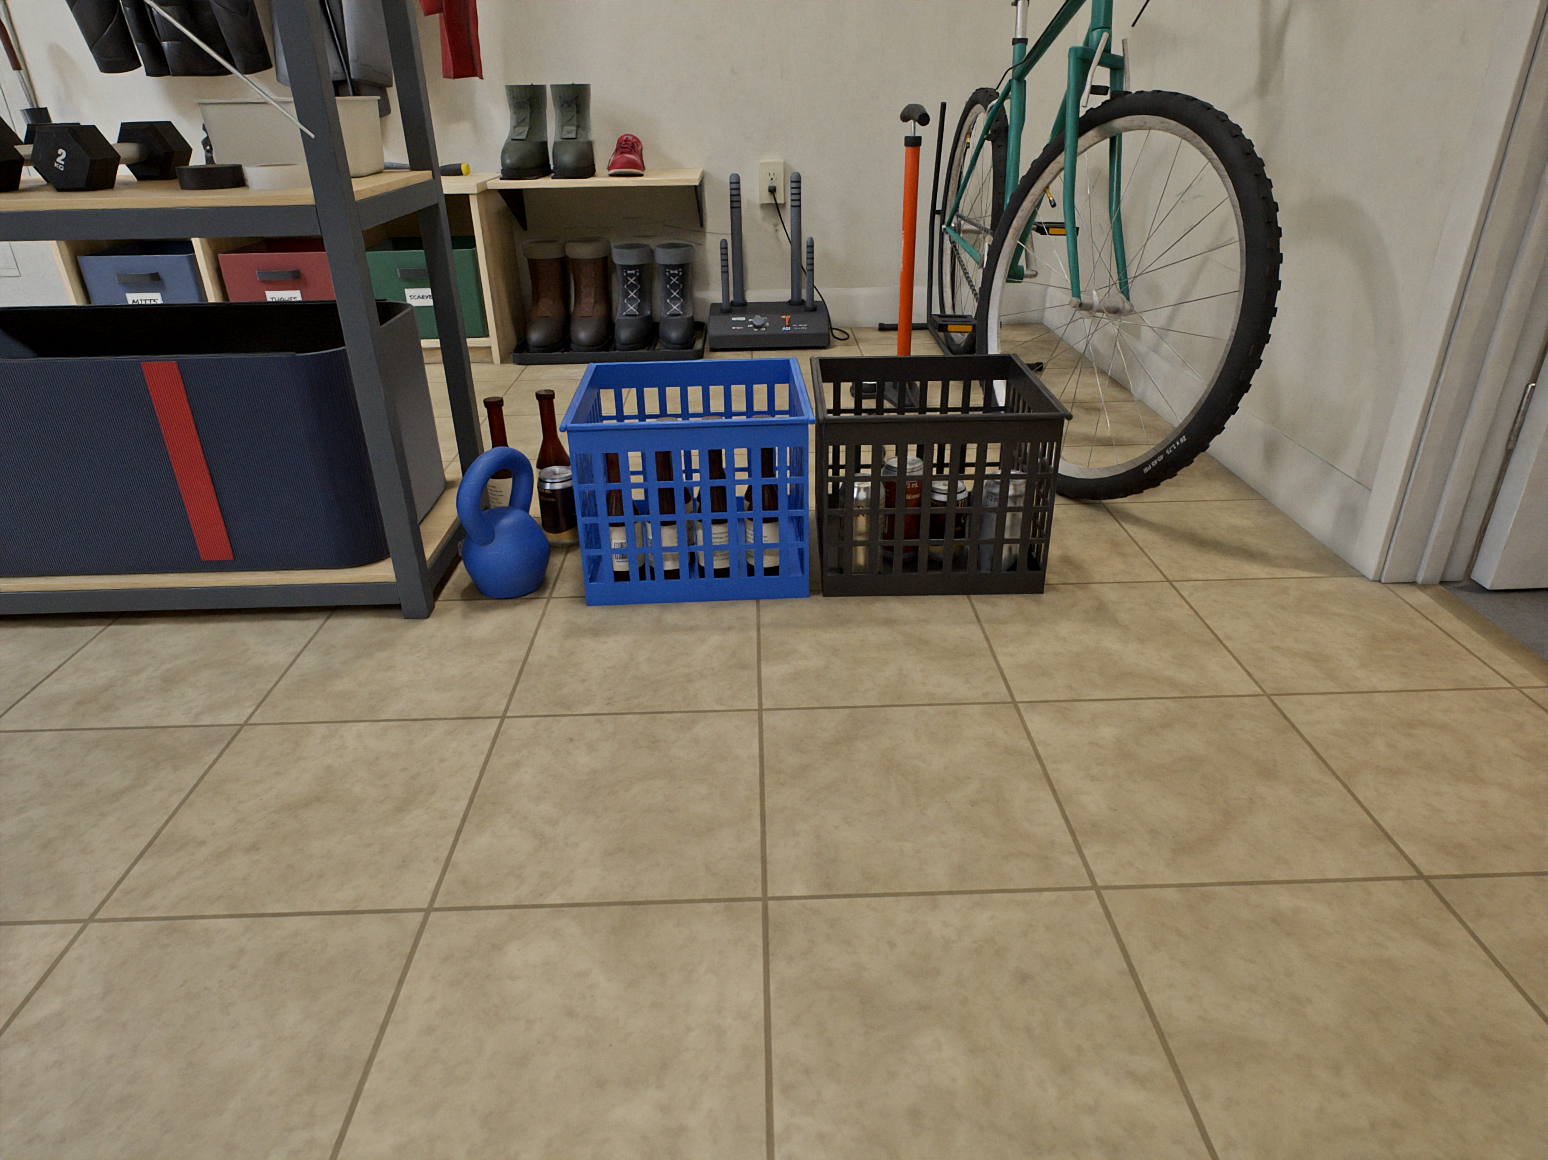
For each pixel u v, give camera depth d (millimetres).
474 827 987
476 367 2644
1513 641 1274
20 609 1356
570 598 1429
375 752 1102
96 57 2513
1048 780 1039
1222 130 1412
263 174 1192
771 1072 736
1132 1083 723
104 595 1350
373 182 1270
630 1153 681
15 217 1129
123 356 1228
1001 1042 756
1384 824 970
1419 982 800
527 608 1404
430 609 1389
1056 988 800
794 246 2798
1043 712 1152
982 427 1307
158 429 1269
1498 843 943
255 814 1010
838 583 1411
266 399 1256
